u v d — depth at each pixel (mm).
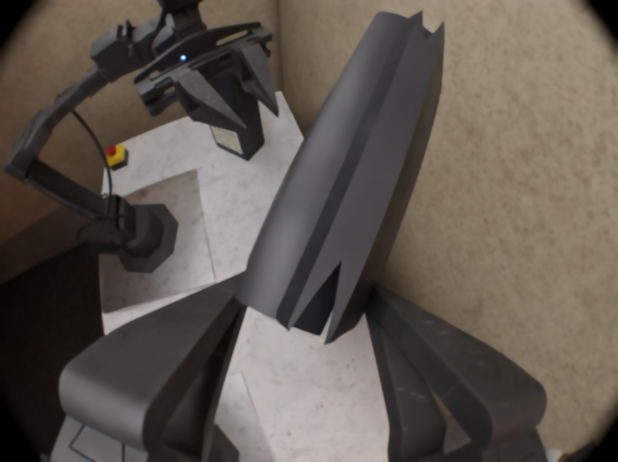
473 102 241
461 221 337
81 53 534
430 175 376
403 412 63
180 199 681
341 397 507
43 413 878
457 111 271
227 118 195
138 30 209
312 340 560
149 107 202
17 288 1247
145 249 573
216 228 663
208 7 642
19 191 798
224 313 66
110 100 777
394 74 71
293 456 443
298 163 78
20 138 223
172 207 670
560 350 186
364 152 67
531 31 127
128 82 757
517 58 158
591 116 110
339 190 69
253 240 653
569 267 173
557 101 139
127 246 534
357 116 77
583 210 147
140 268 586
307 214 74
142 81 182
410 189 101
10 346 1026
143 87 180
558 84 130
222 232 659
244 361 534
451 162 319
